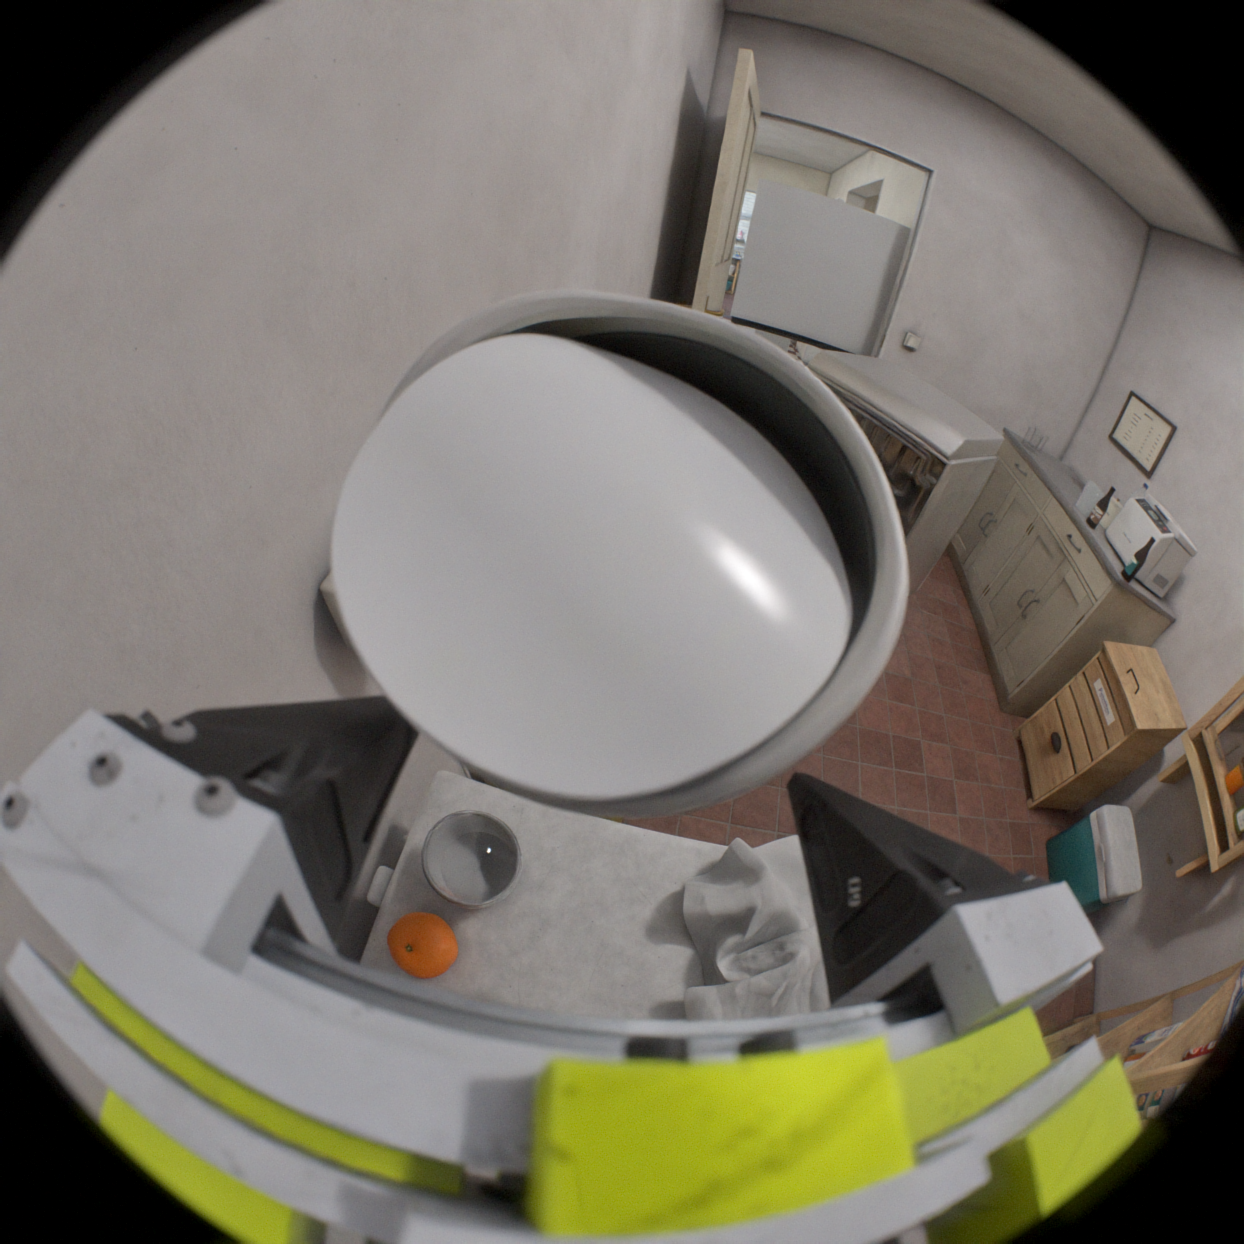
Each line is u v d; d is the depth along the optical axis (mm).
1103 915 984
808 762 1507
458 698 68
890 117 952
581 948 401
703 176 1501
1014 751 1596
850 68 791
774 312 2200
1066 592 1385
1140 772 1085
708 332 109
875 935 68
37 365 53
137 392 125
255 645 282
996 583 1922
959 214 1222
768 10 584
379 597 70
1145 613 1088
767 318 2239
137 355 114
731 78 1024
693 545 80
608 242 791
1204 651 820
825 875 90
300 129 115
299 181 148
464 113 233
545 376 89
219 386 183
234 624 256
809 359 4773
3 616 69
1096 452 1587
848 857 84
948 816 1390
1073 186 710
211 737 51
